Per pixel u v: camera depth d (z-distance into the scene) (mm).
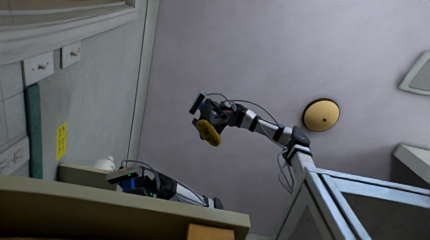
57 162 902
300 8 1765
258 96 2051
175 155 2293
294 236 468
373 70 1982
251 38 1844
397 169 2428
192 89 2008
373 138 2265
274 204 2600
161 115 2106
